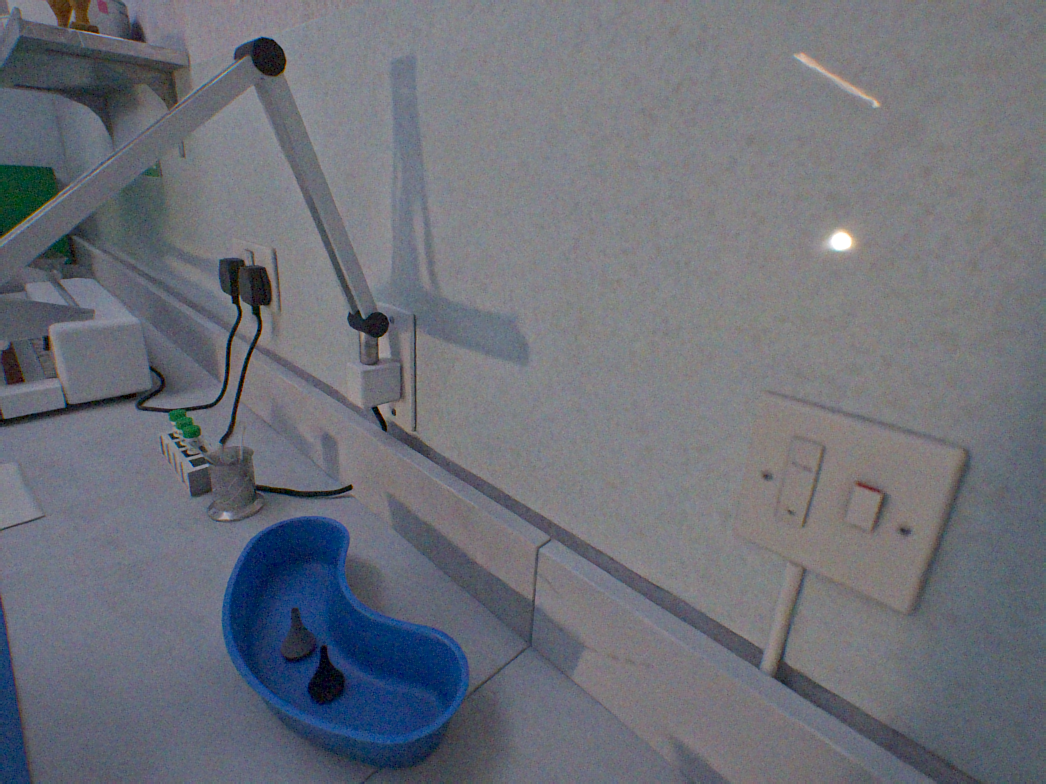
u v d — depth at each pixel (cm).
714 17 26.0
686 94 27.6
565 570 36.5
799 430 26.0
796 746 26.7
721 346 28.8
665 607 35.1
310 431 64.2
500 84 36.5
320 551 47.9
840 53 22.7
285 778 31.0
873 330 23.7
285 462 65.0
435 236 44.8
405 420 52.6
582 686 37.5
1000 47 19.3
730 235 27.4
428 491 47.4
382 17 44.4
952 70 20.3
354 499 58.3
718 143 27.0
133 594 43.6
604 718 35.6
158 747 32.2
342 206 54.8
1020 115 19.2
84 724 33.3
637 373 33.0
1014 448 21.1
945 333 21.9
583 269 34.4
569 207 34.3
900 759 25.0
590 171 32.7
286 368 74.7
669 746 32.8
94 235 168.1
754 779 28.9
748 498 28.5
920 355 22.6
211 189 82.3
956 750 24.4
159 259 114.0
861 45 22.1
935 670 24.4
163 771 30.9
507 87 36.2
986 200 20.3
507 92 36.2
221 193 79.5
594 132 32.0
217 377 88.3
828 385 25.4
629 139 30.4
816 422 25.4
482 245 40.9
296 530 47.4
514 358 40.7
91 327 73.5
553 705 36.3
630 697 34.3
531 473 41.7
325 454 62.2
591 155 32.4
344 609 39.2
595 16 30.5
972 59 19.9
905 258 22.4
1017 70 19.1
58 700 34.6
